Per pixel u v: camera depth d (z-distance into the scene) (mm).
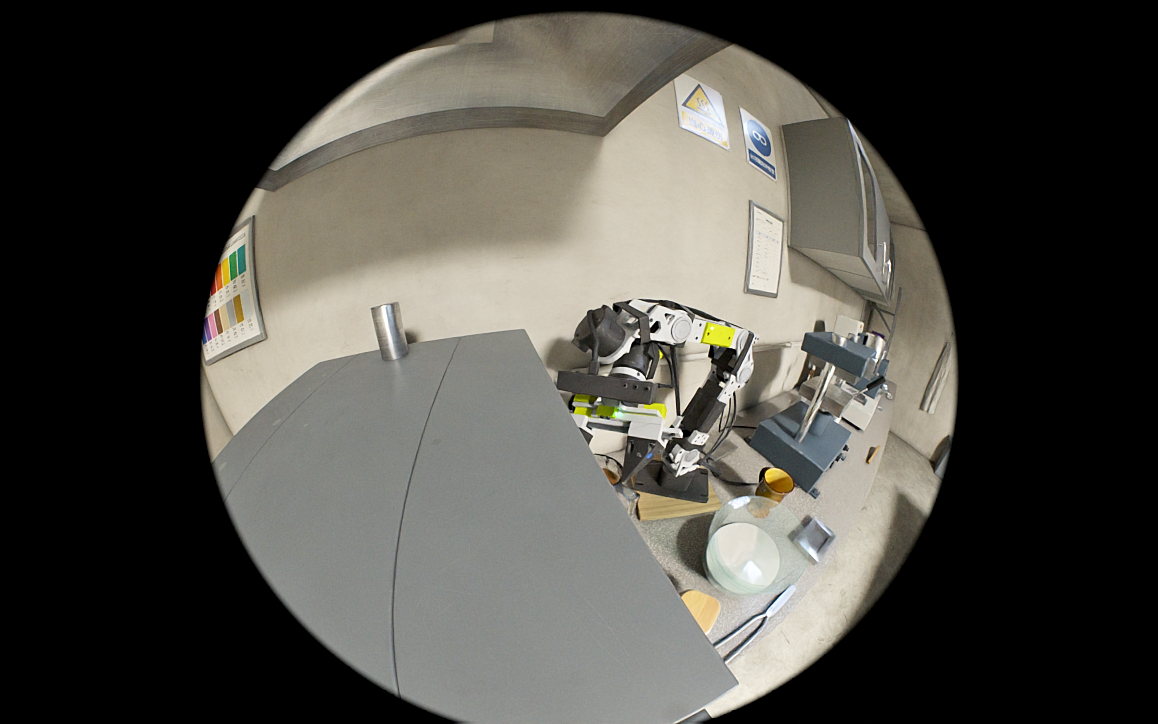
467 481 114
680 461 521
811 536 358
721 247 571
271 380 302
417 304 410
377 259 339
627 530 91
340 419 150
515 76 223
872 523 723
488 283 444
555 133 331
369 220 295
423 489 105
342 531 67
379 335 262
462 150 297
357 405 173
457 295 432
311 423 137
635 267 526
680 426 554
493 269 435
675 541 458
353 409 166
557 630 51
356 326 374
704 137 394
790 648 327
